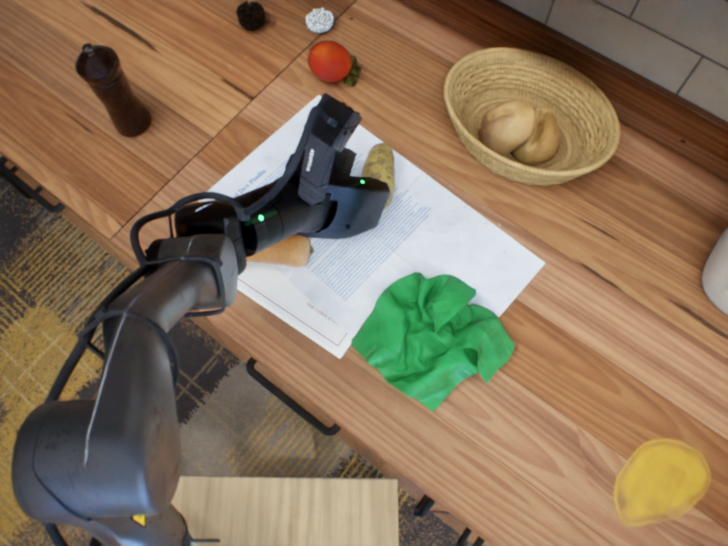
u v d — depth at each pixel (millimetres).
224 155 807
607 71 762
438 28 888
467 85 799
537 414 663
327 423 1250
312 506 690
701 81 696
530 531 616
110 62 707
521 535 615
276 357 695
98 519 314
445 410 667
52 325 1667
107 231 765
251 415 1559
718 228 749
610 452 645
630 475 635
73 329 1661
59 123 835
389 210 767
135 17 911
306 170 606
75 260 1745
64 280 1721
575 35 764
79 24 909
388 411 668
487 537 615
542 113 773
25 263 1745
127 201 782
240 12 869
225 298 488
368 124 822
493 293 720
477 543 861
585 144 777
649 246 741
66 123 834
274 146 810
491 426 659
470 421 662
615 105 798
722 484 629
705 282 706
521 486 634
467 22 855
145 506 295
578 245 743
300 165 654
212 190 785
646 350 689
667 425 655
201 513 689
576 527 616
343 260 741
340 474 1496
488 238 749
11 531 1455
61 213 1665
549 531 615
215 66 868
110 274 1725
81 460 288
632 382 675
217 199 566
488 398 671
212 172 796
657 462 639
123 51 885
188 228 540
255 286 730
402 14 901
